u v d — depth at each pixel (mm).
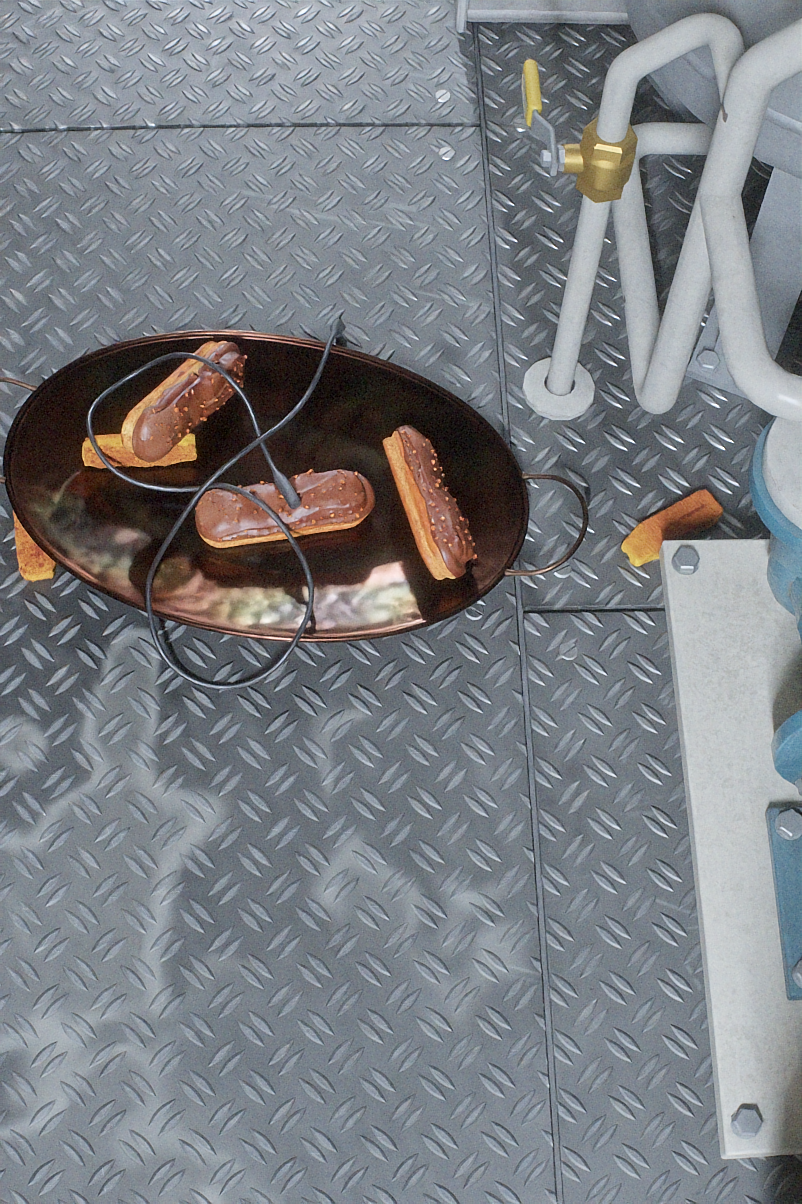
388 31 1612
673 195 1540
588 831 1269
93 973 1201
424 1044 1192
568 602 1352
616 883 1252
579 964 1224
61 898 1223
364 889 1240
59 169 1517
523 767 1288
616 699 1317
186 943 1214
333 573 1348
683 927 1240
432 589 1334
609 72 1101
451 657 1325
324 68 1586
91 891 1227
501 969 1219
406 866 1249
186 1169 1143
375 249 1493
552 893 1246
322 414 1409
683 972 1225
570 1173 1157
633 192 1394
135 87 1565
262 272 1476
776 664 1254
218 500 1334
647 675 1327
